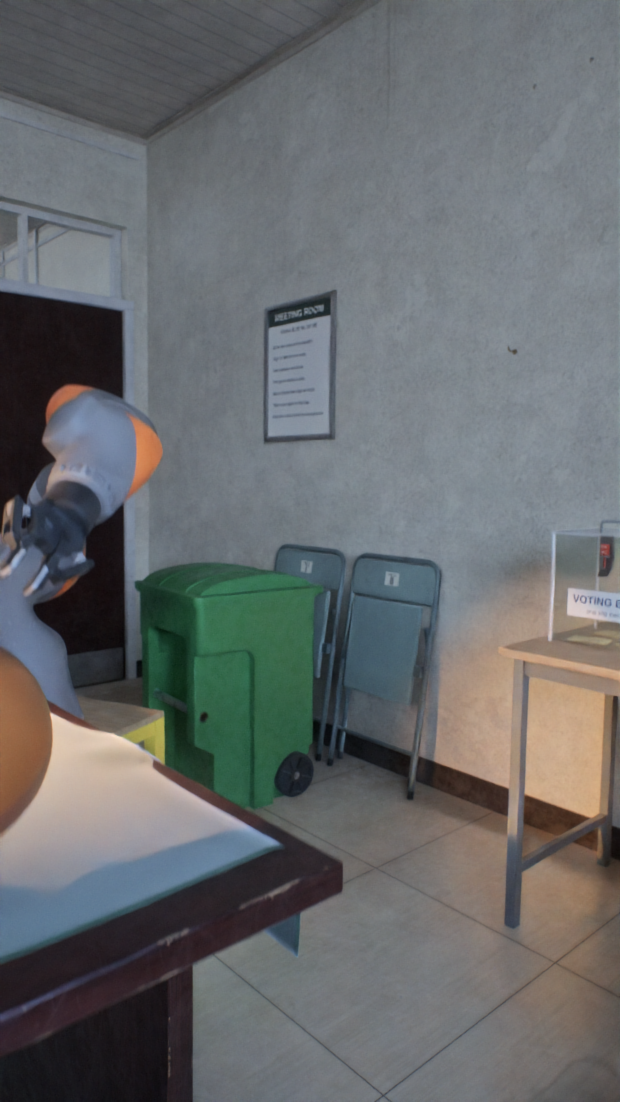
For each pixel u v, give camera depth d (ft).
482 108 8.518
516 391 8.369
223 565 9.461
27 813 3.047
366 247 9.929
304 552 10.997
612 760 7.489
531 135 8.083
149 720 5.951
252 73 11.466
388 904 6.868
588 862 7.657
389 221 9.615
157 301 13.806
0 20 10.315
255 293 11.689
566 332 7.893
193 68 11.442
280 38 10.630
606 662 5.836
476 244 8.664
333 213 10.351
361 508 10.219
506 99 8.286
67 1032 3.715
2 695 2.108
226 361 12.325
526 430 8.299
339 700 10.178
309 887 2.597
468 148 8.682
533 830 8.348
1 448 12.521
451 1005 5.555
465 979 5.845
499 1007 5.539
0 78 11.816
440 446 9.184
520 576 8.440
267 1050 5.100
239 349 12.053
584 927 6.541
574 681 5.990
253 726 8.739
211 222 12.458
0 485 12.551
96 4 9.927
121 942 2.217
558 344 7.967
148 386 14.174
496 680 8.738
